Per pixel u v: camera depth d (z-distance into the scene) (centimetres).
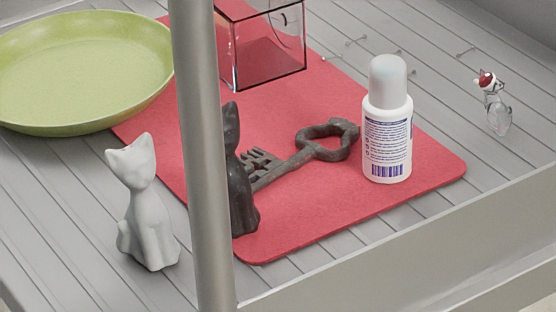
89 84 125.6
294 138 117.5
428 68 127.1
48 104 123.2
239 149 116.5
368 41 131.9
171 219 109.4
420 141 116.1
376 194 110.1
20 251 106.9
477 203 96.6
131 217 102.0
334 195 110.2
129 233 103.2
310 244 105.8
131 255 105.8
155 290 102.1
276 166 112.3
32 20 139.0
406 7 137.4
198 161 78.8
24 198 112.8
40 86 126.0
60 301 101.5
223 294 84.9
